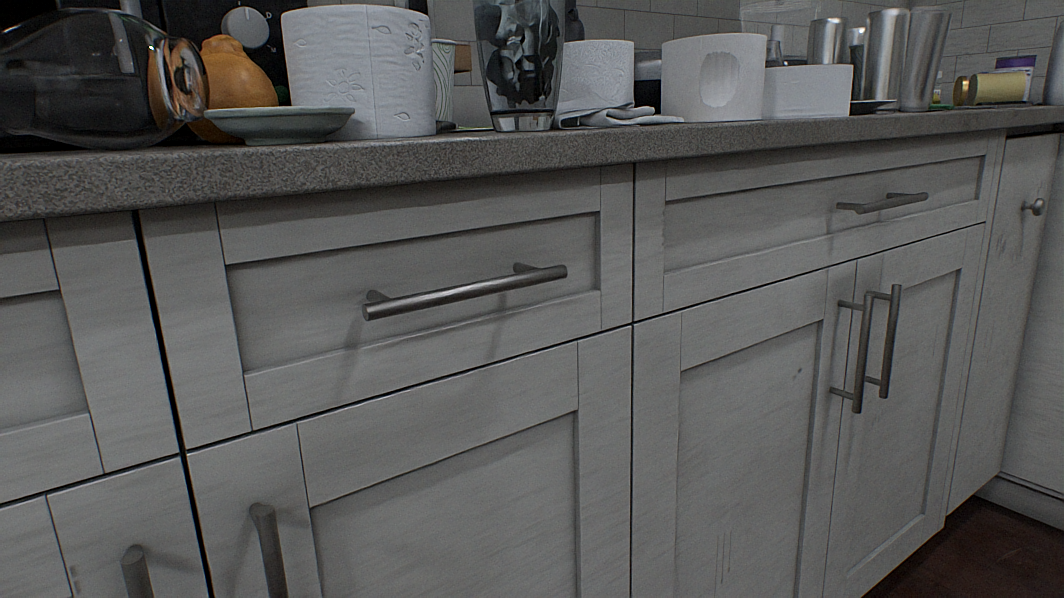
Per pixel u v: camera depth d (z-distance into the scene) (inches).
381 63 18.14
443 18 41.59
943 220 38.51
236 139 18.45
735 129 23.97
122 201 13.06
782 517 34.65
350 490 18.54
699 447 28.84
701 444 28.88
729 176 25.84
